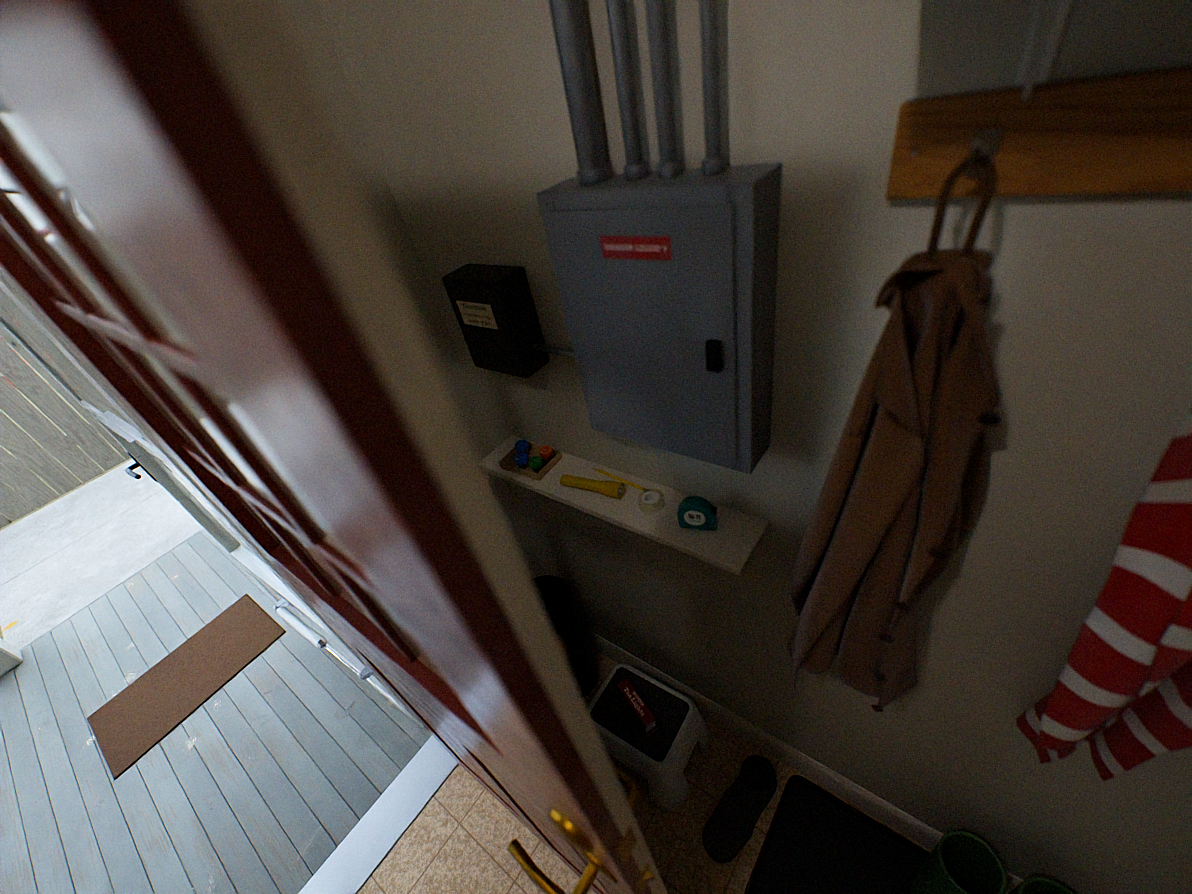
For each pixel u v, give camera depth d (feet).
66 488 12.124
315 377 0.510
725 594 3.891
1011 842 3.622
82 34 0.343
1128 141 1.320
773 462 2.792
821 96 1.691
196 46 0.379
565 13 1.872
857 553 2.100
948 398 1.674
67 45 0.367
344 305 0.518
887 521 1.946
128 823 5.827
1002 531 2.240
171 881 5.273
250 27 0.400
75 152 0.509
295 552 2.301
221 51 0.390
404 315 0.570
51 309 1.985
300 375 0.512
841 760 4.390
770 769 4.754
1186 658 1.672
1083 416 1.797
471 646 0.854
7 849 5.866
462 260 3.342
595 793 1.402
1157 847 2.822
